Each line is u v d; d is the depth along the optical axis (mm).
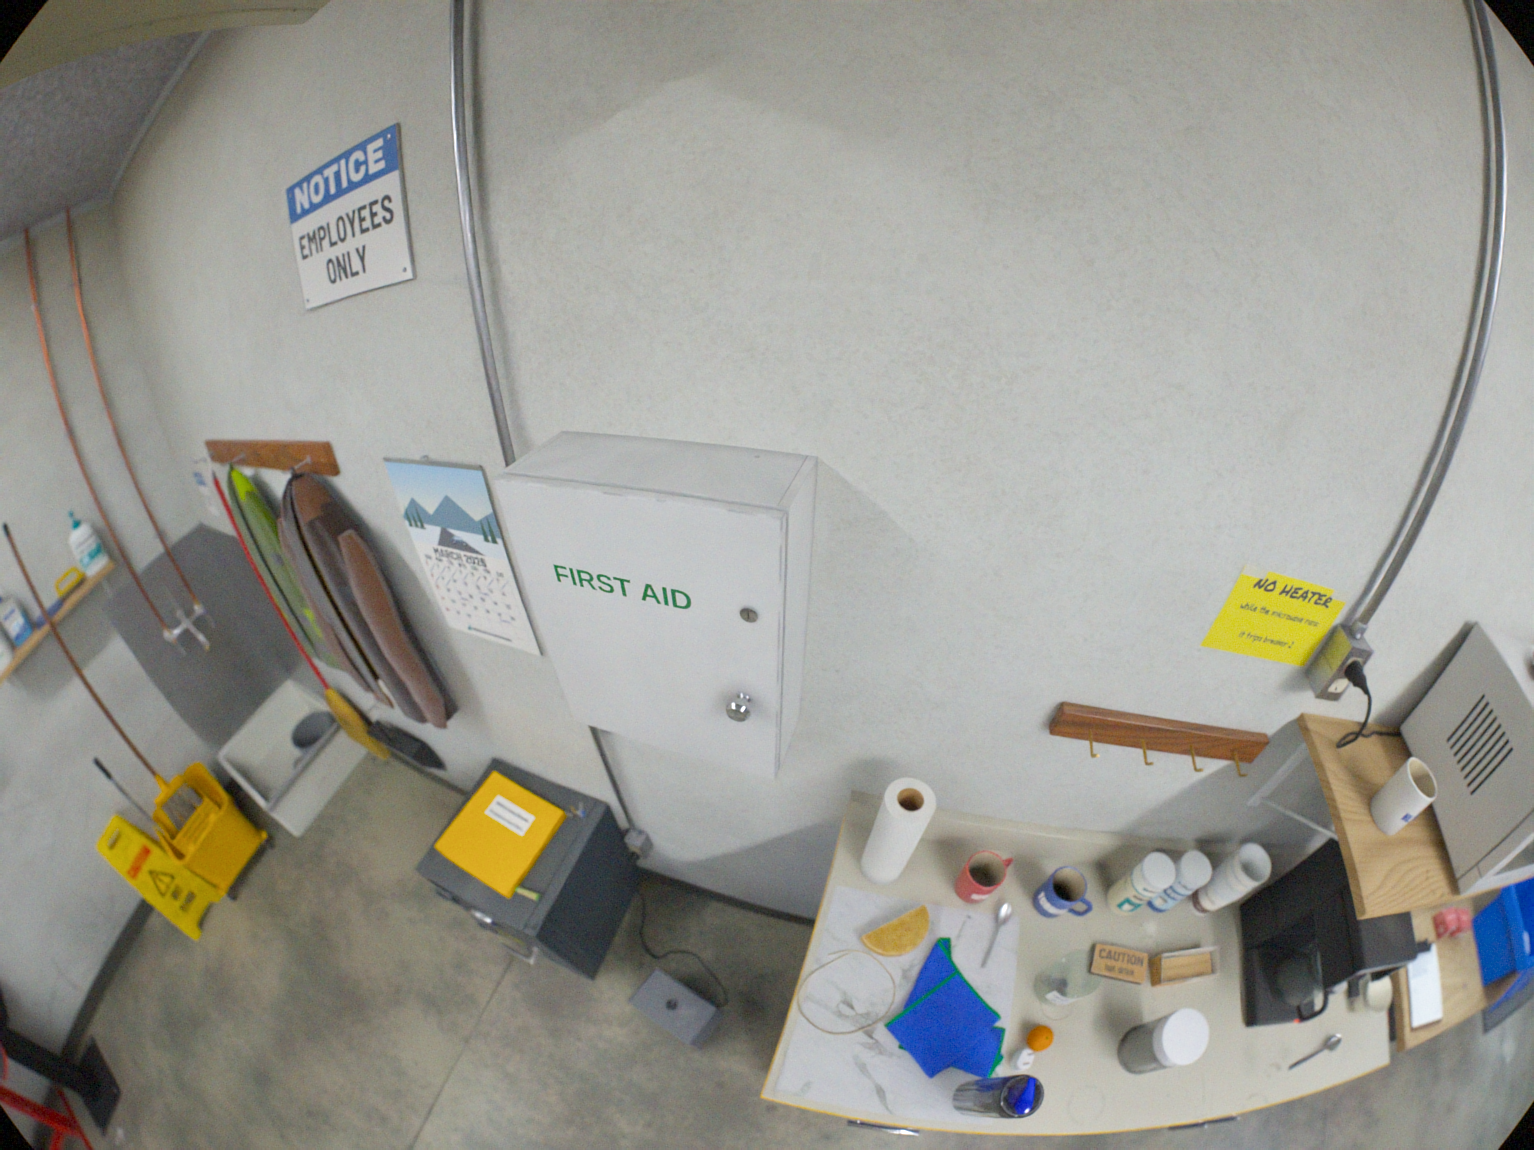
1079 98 300
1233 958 666
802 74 361
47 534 753
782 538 518
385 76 402
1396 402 307
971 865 917
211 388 935
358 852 1676
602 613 666
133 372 1016
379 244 572
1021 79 308
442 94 421
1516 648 268
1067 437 506
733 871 1462
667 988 1238
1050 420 503
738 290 521
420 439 791
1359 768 469
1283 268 308
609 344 600
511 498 594
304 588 1090
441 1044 1147
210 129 445
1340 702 538
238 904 1319
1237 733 632
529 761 1429
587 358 619
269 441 943
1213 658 590
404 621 1111
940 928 848
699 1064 1224
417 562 1010
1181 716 664
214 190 546
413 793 1948
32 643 638
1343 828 408
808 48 342
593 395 650
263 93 404
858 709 855
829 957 816
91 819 885
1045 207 379
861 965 801
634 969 1476
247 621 1822
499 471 779
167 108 384
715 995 1418
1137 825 842
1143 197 336
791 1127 1057
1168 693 649
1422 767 351
